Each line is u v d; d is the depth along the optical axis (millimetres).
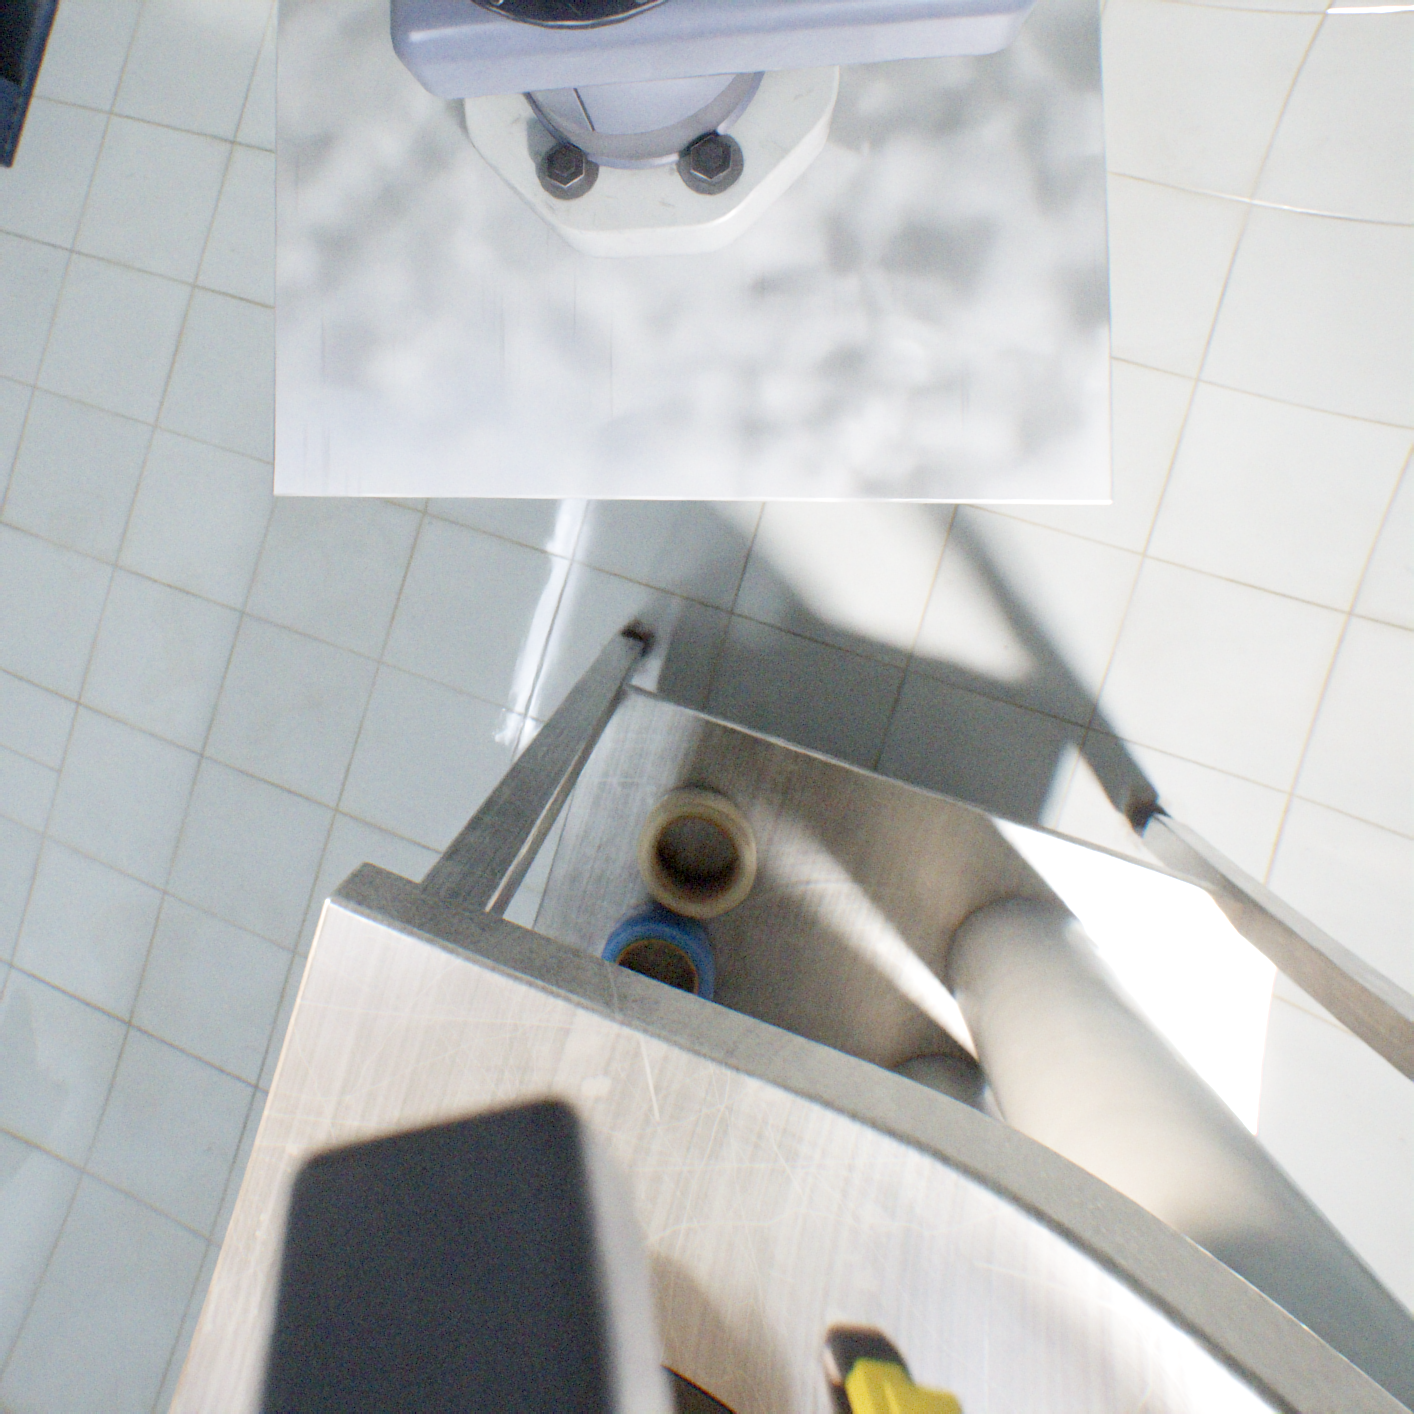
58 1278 1301
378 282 466
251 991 1256
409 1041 375
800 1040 374
